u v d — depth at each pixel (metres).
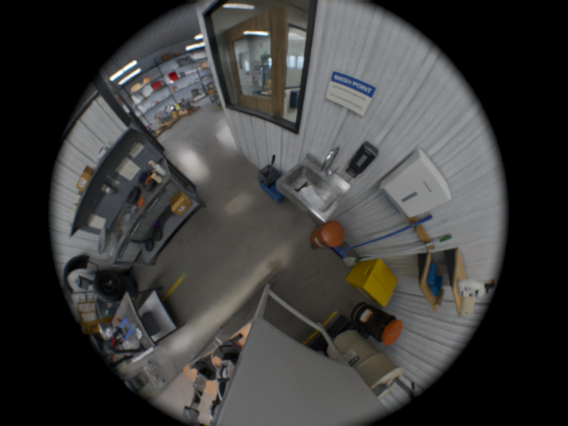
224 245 1.510
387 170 0.497
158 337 0.618
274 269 1.415
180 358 0.635
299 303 1.248
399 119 0.260
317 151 0.844
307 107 0.572
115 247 0.541
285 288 1.326
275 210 1.709
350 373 0.235
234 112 1.141
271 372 0.182
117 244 0.560
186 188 1.621
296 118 0.710
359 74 0.222
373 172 0.596
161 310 0.853
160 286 1.169
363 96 0.300
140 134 0.549
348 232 1.298
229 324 1.094
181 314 1.049
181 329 0.933
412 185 0.329
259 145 1.407
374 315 0.797
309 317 1.166
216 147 2.261
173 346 0.729
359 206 0.887
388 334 0.471
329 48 0.182
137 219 0.741
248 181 1.889
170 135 2.813
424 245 0.431
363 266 1.197
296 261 1.456
